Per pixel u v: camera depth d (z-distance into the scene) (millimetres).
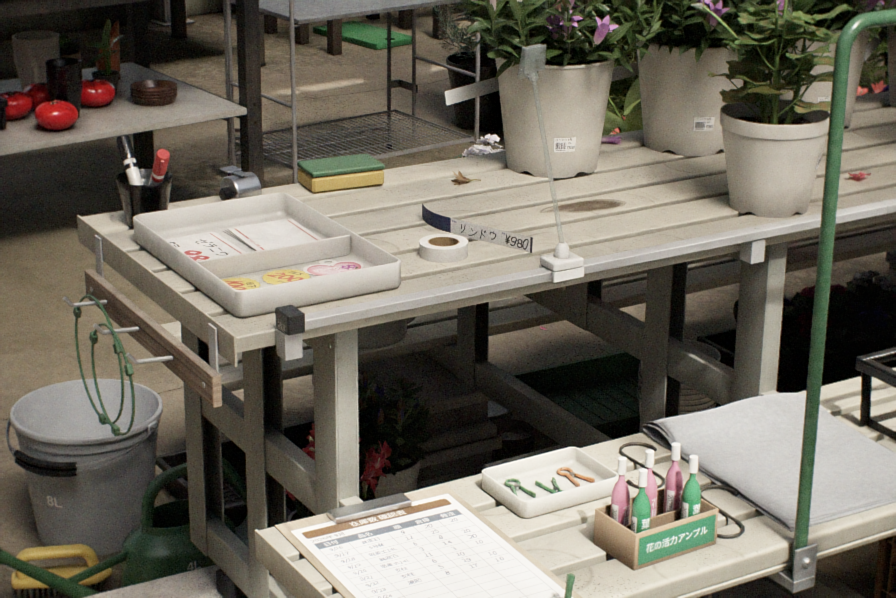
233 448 3419
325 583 1960
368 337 3189
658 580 1973
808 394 1978
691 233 2390
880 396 2453
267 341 2050
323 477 2212
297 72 6494
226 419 2467
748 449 2280
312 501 2261
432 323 3338
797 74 2422
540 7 2529
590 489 2138
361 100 6118
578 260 2202
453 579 1964
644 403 2755
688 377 2650
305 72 6495
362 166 2559
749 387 2524
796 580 2045
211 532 2595
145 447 3086
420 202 2522
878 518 2123
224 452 3411
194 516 2636
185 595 2588
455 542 2043
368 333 3186
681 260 2336
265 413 2404
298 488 2293
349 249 2281
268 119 5872
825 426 2336
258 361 2327
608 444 2301
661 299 2670
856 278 4069
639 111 3069
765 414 2353
